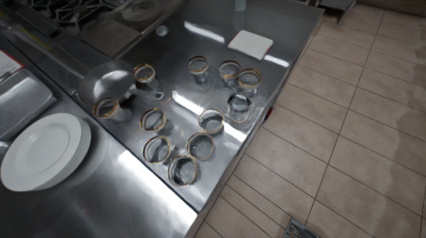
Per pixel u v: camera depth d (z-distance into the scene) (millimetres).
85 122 559
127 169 487
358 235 1005
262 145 1334
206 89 602
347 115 1384
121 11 920
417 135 1251
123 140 535
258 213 1112
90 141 546
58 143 506
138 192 453
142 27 823
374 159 1201
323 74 1613
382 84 1494
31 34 903
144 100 607
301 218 1075
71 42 852
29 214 454
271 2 829
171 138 521
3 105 666
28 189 430
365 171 1169
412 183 1106
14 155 487
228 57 671
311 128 1361
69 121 526
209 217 1129
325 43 1812
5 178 452
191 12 858
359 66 1616
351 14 2003
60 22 902
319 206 1097
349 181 1149
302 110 1449
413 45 1675
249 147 1337
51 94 619
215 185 442
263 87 581
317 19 729
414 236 978
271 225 1073
